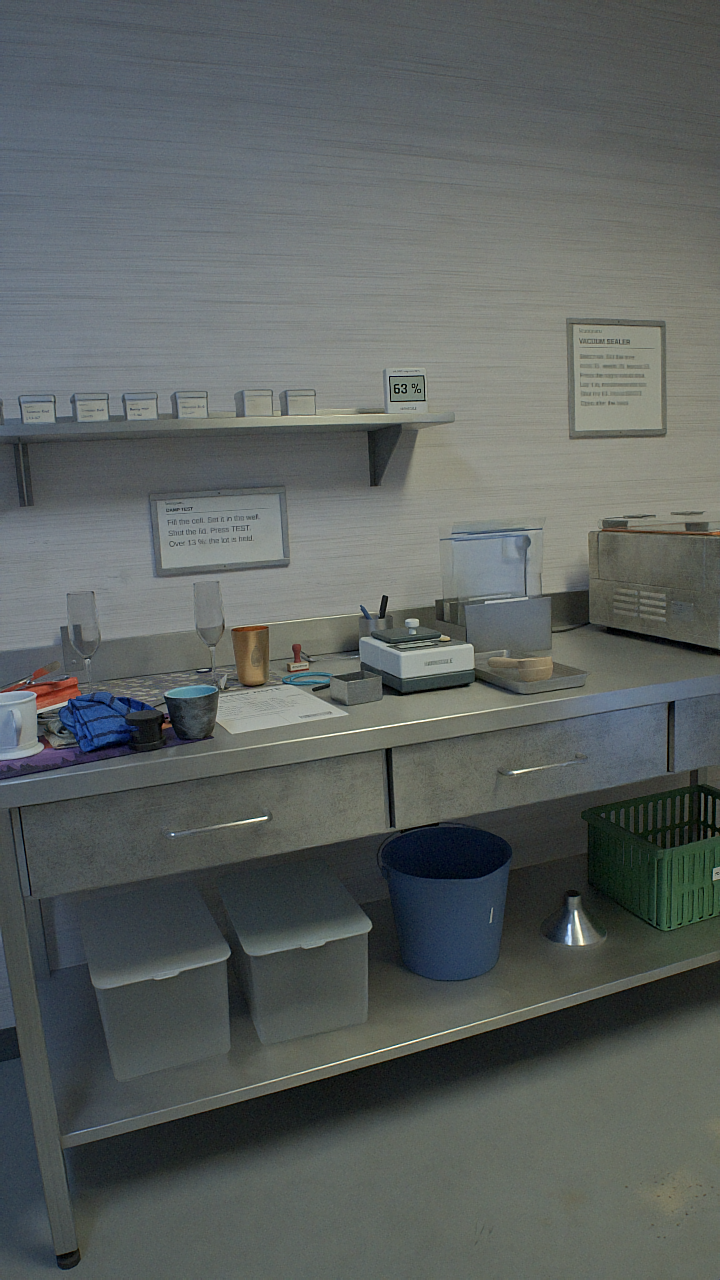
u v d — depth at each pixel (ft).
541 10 6.861
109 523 6.263
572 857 7.872
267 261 6.392
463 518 7.246
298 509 6.742
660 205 7.498
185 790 4.436
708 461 8.052
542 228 7.133
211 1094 4.940
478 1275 4.475
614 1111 5.648
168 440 6.327
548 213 7.133
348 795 4.761
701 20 7.393
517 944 6.423
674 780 8.436
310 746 4.583
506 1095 5.877
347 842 7.286
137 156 5.972
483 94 6.791
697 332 7.814
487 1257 4.585
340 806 4.753
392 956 6.359
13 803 4.092
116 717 4.601
